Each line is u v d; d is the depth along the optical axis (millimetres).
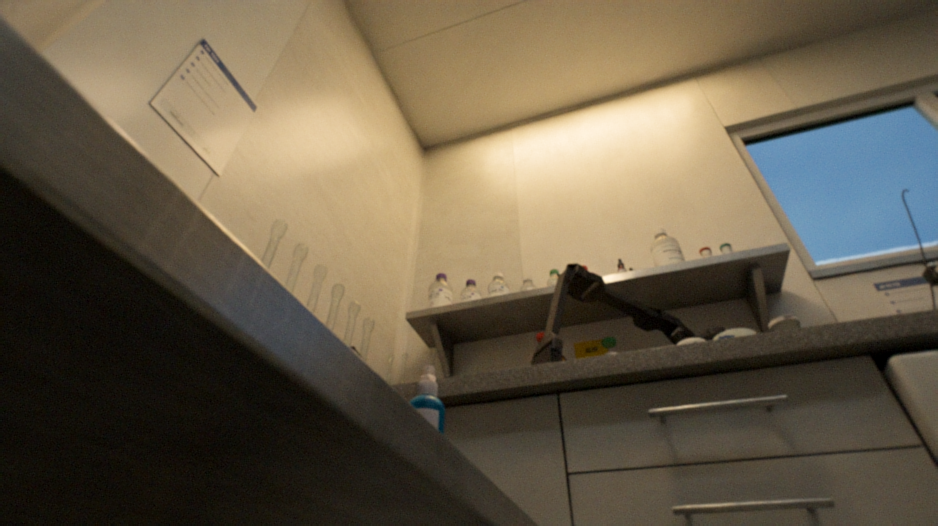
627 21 2168
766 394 777
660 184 1967
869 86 1926
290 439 291
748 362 799
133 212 165
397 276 2015
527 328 1707
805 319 1439
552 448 836
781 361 794
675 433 786
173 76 1073
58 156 145
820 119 1961
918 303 1360
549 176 2224
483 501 442
